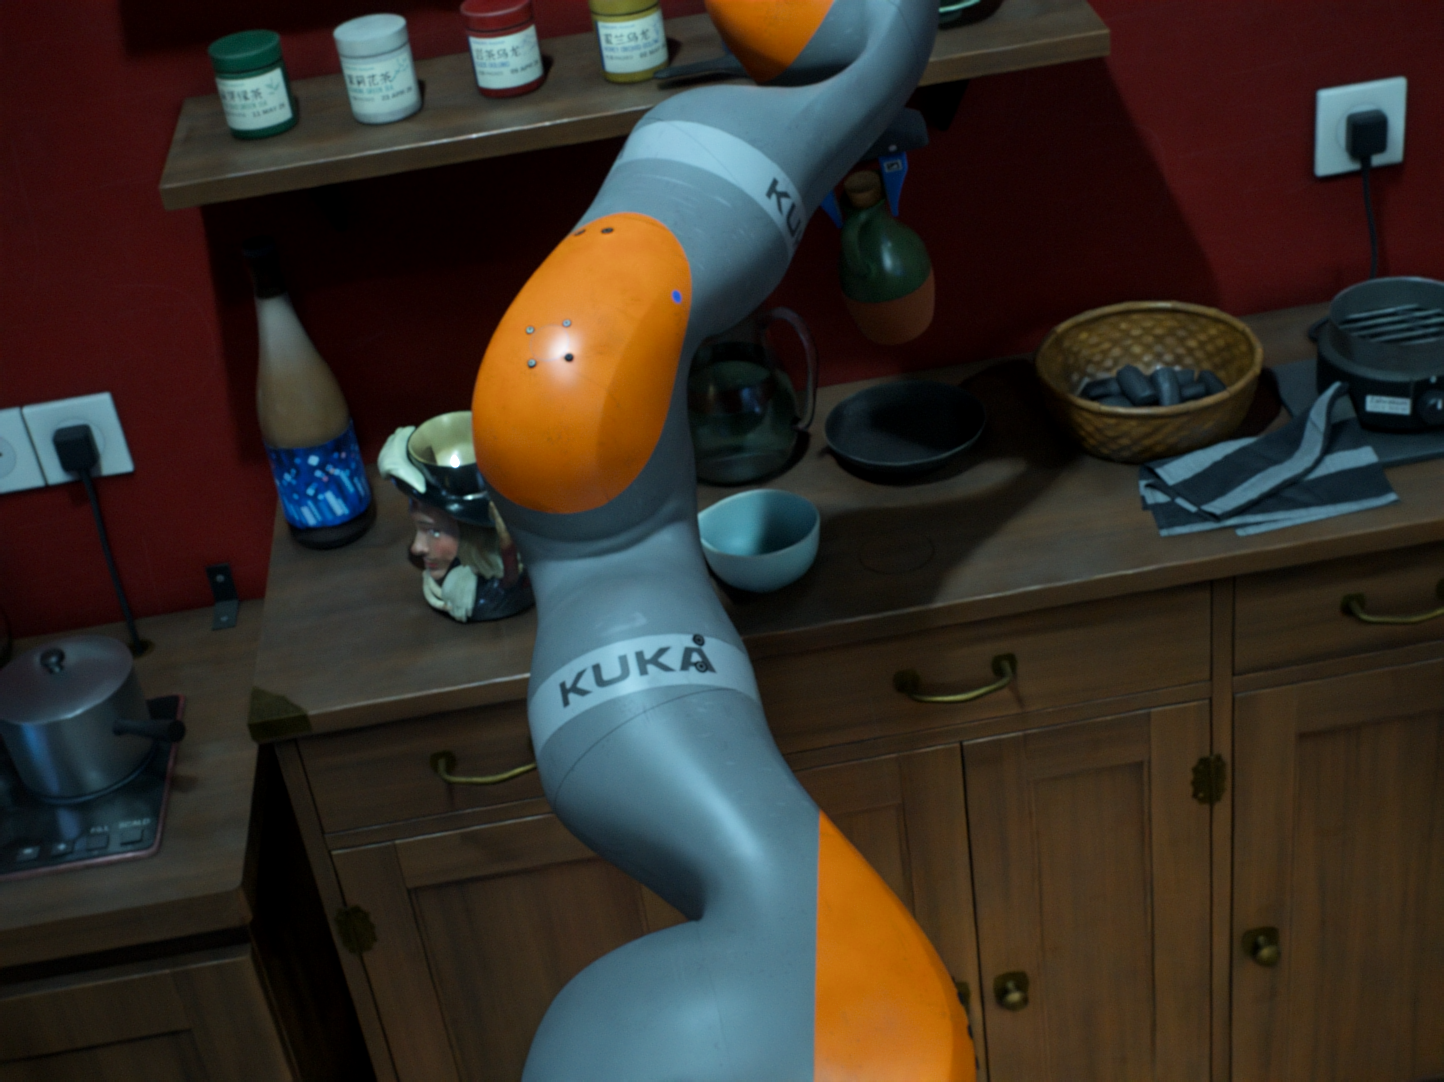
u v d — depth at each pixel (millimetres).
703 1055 1033
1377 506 1770
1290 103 1967
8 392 1974
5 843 1827
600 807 1159
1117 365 2001
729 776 1137
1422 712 1879
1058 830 1909
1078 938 1984
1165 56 1928
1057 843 1917
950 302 2037
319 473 1878
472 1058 1977
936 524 1836
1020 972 1988
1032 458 1907
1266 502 1791
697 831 1125
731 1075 1029
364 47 1688
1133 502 1826
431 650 1774
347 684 1748
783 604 1765
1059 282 2039
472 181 1915
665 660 1174
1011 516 1832
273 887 1933
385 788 1787
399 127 1716
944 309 2040
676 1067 1032
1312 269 2063
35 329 1943
